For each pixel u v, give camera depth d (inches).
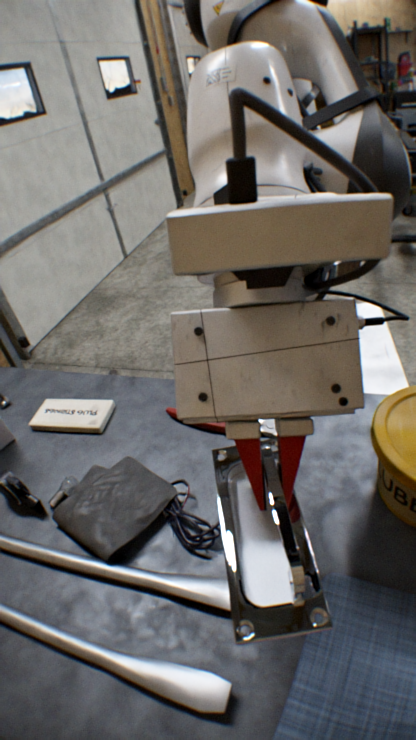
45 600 14.79
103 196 128.31
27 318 99.23
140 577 14.45
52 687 12.05
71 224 113.73
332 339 9.59
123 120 136.57
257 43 9.67
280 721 10.24
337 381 9.54
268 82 9.29
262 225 5.75
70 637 12.95
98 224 126.61
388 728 9.28
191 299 107.48
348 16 246.68
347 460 17.59
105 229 130.56
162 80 165.63
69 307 114.94
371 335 33.97
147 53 149.32
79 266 118.45
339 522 15.30
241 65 9.35
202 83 9.85
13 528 17.90
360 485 16.43
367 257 5.87
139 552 15.91
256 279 8.05
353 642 11.67
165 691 11.10
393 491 14.19
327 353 9.59
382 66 247.94
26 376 28.49
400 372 29.58
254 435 10.14
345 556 14.14
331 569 13.87
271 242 5.84
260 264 5.99
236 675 11.64
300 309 9.69
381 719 9.58
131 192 145.32
